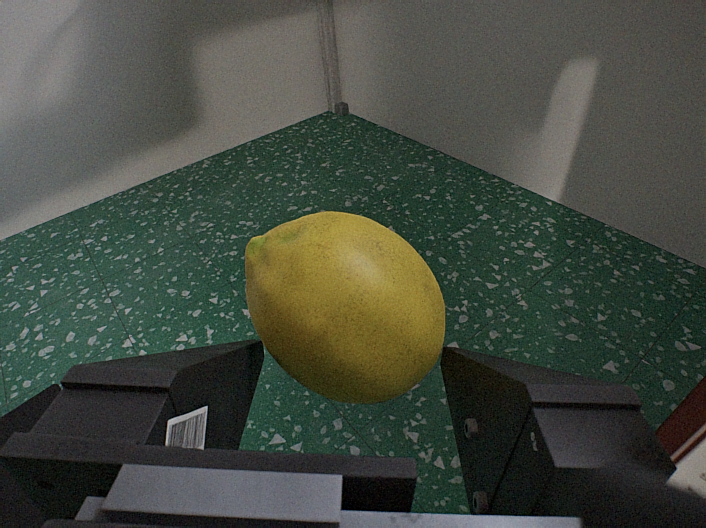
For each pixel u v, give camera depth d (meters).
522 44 0.436
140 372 0.094
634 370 0.323
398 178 0.563
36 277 0.466
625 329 0.352
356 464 0.075
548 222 0.468
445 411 0.311
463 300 0.391
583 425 0.087
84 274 0.464
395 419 0.309
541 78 0.438
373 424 0.307
